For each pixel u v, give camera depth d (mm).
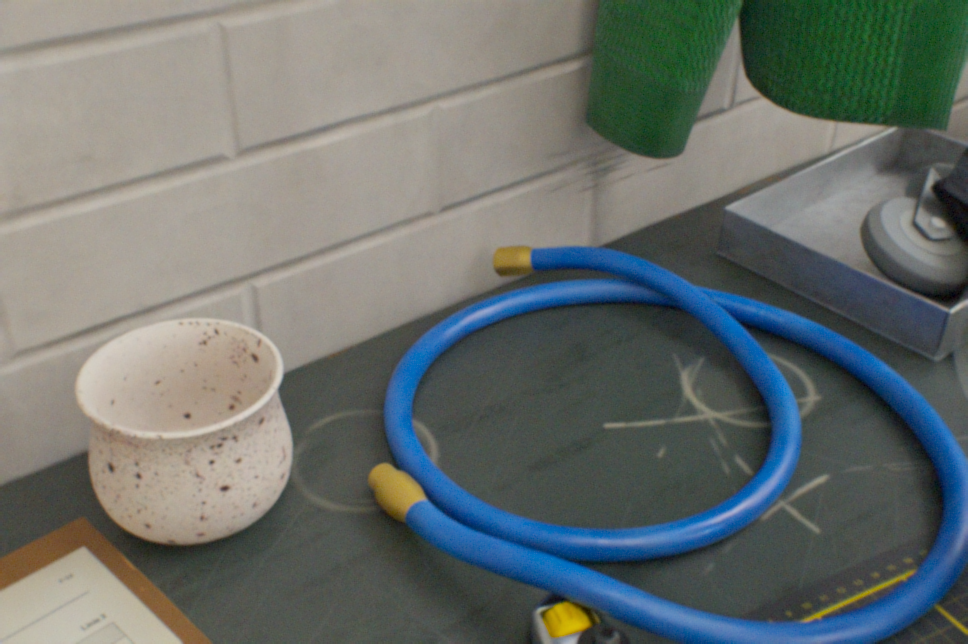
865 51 673
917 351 706
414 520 555
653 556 556
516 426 642
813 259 737
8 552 562
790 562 565
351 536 572
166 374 590
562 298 731
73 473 606
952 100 675
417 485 573
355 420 644
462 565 557
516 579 517
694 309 707
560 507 591
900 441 640
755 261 773
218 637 521
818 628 507
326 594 542
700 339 714
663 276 719
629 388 672
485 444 629
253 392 594
